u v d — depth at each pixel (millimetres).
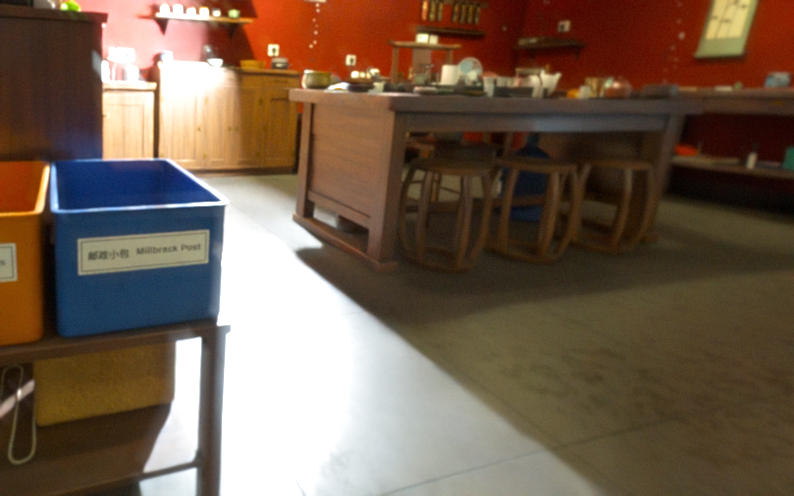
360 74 4127
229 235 2247
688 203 3213
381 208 1827
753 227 2680
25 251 635
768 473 943
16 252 631
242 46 3846
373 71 3878
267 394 1099
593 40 4105
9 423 840
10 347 651
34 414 859
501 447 962
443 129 1841
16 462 752
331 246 2135
